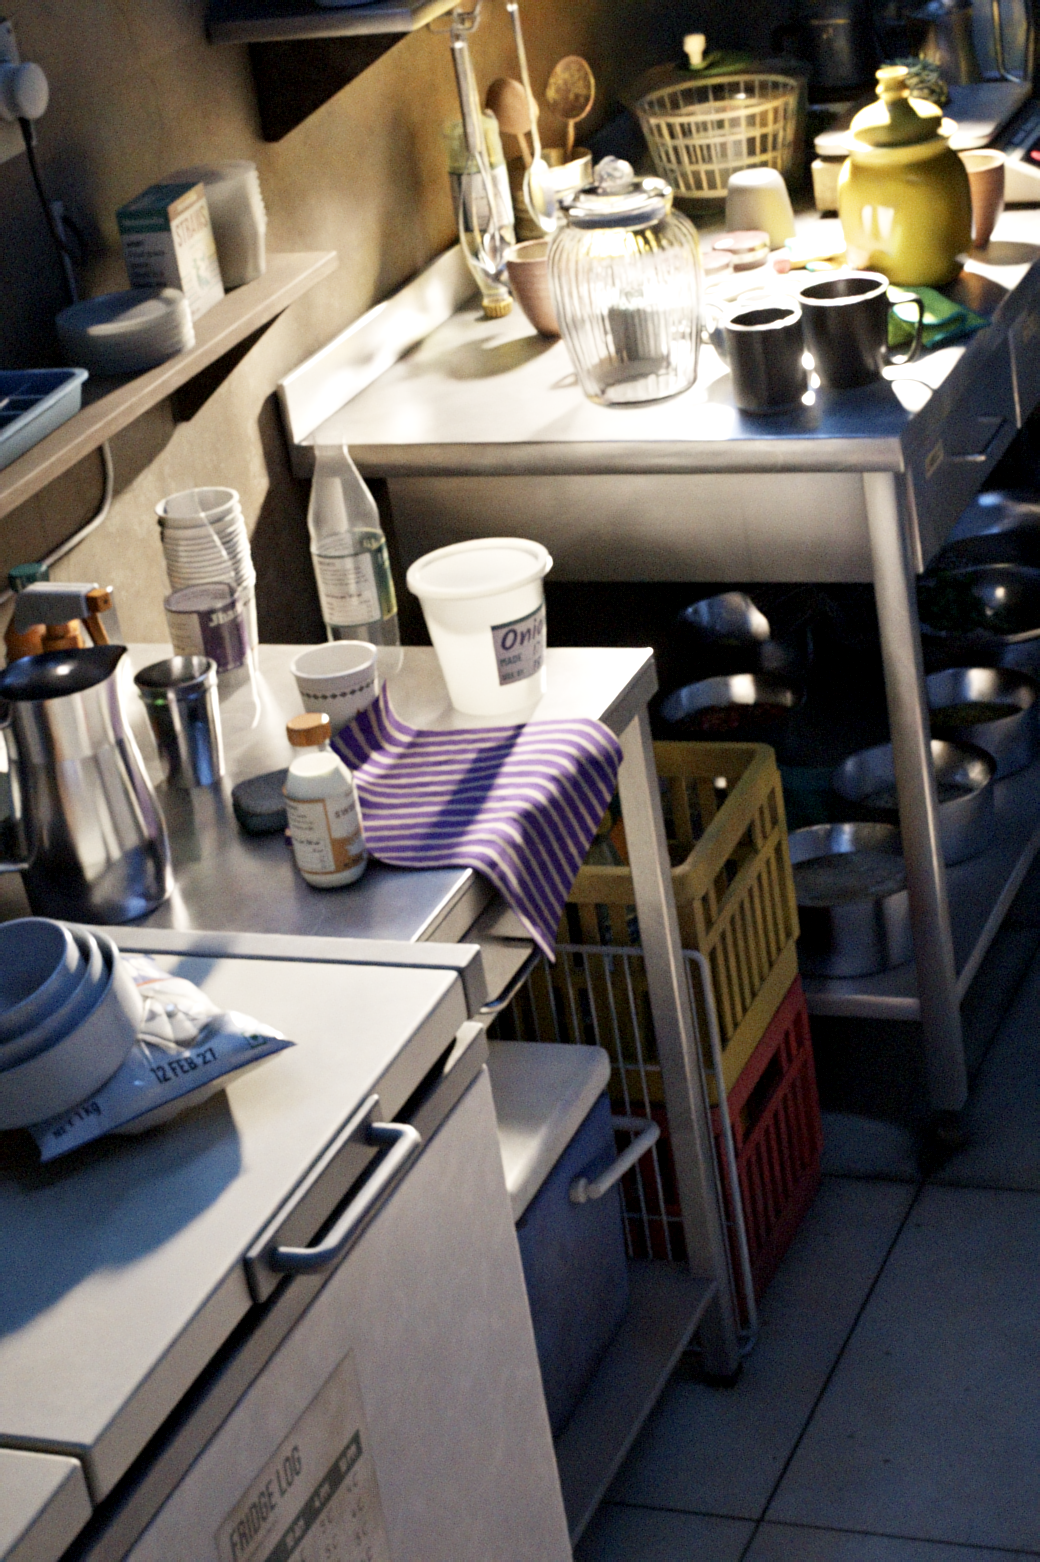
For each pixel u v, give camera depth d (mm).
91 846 2573
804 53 4553
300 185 3550
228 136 3394
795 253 3885
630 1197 3343
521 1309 2452
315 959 2359
